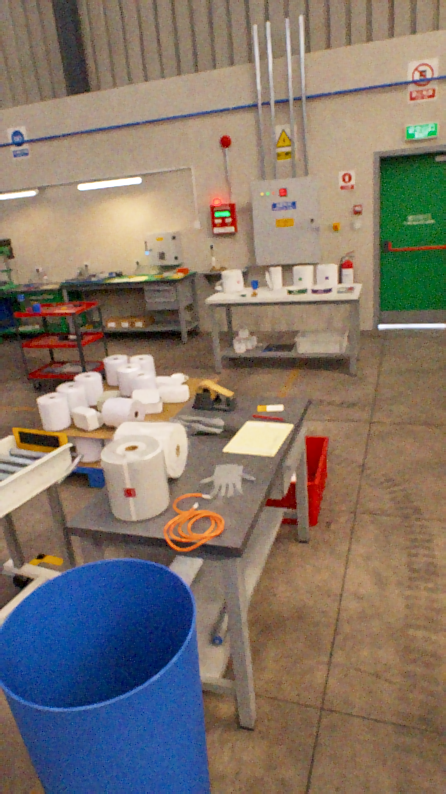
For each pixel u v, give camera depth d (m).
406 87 5.762
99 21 6.662
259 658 2.148
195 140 6.660
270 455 2.068
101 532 1.699
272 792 1.653
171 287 6.787
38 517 3.315
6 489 2.072
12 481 2.097
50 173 7.429
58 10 6.605
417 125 5.827
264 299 5.210
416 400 4.504
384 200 6.375
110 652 1.667
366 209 6.331
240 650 1.730
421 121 5.833
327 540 2.831
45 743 1.179
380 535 2.827
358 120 6.021
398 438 3.872
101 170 7.182
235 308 7.292
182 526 1.673
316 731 1.839
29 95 7.293
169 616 1.574
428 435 3.872
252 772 1.718
